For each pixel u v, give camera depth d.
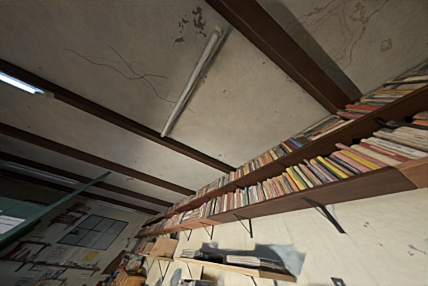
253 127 1.220
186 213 1.648
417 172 0.375
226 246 0.939
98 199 3.478
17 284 2.412
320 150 0.754
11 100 1.349
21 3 0.763
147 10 0.718
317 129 0.800
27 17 0.809
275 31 0.628
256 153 1.486
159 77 0.983
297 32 0.709
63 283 2.671
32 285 2.481
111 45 0.866
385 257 0.397
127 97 1.148
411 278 0.345
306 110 1.032
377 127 0.603
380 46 0.709
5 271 2.448
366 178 0.424
